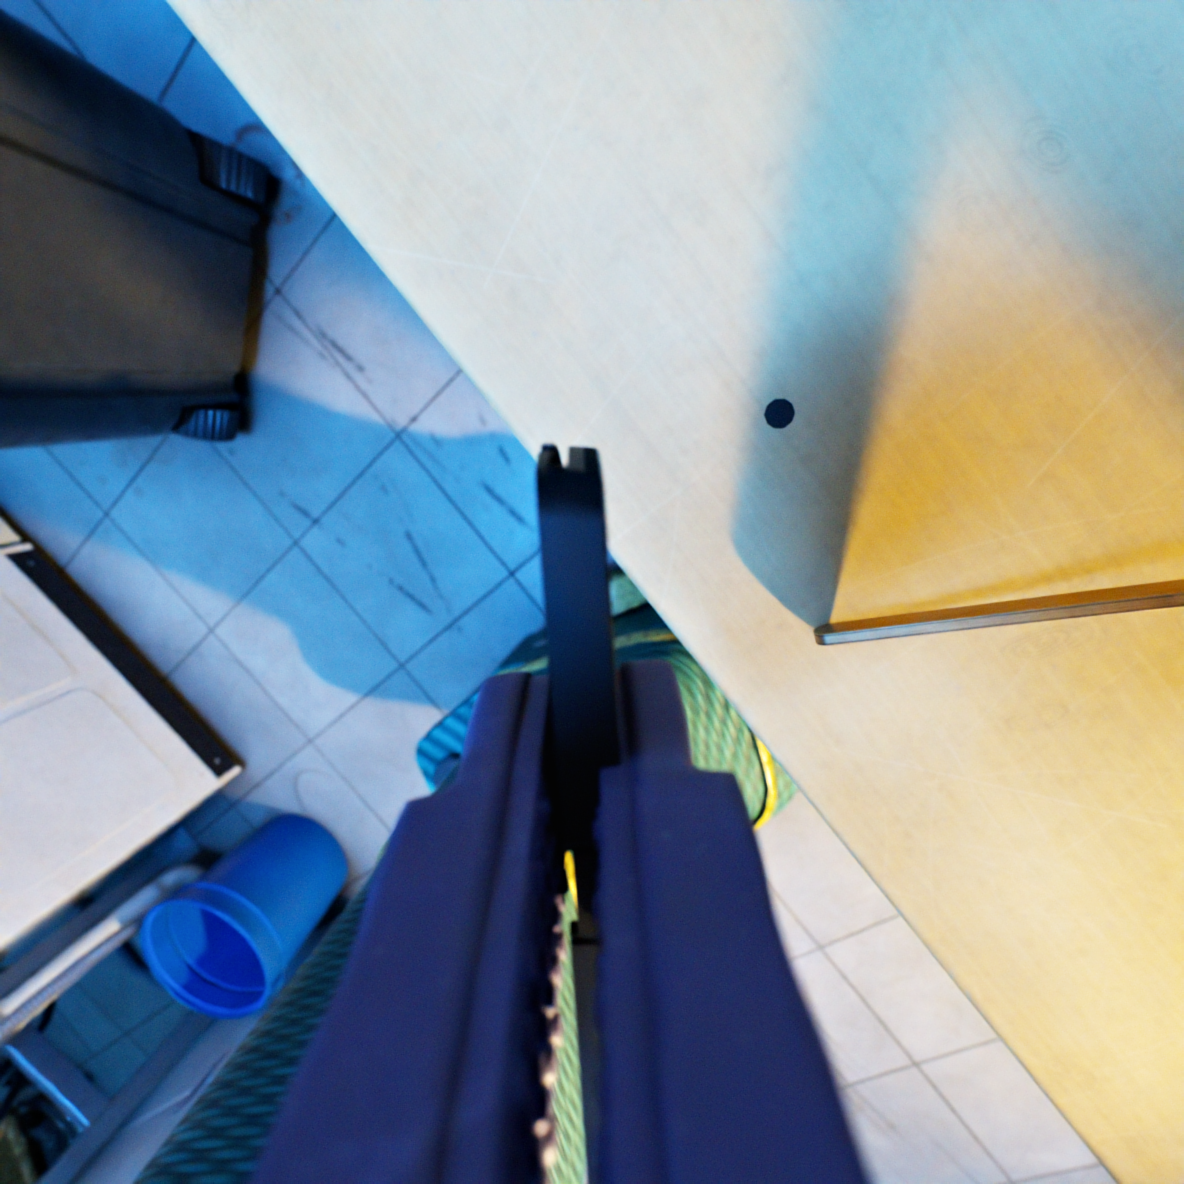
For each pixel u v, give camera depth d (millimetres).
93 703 1265
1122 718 186
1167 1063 216
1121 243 154
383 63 179
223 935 1388
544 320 190
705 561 200
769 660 205
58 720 1201
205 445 1227
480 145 180
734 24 159
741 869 50
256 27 184
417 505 1162
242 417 1191
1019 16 147
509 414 201
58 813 1117
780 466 187
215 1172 335
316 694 1348
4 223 726
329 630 1291
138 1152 1088
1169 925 201
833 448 182
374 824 1421
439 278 193
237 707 1410
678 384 187
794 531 191
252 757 1445
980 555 182
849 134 160
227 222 987
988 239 160
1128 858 198
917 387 173
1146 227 152
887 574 189
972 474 176
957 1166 1329
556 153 176
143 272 886
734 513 194
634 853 54
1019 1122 1262
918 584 188
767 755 851
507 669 941
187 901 1183
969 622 170
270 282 1100
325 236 1054
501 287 190
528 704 78
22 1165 1865
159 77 1040
